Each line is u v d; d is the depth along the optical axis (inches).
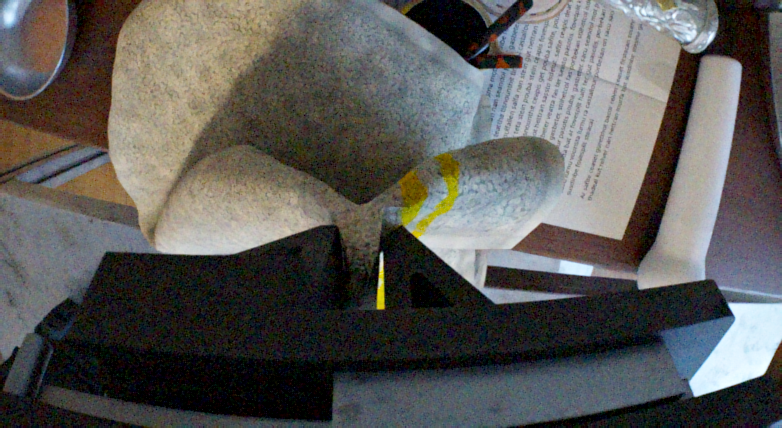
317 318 2.06
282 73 7.83
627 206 10.21
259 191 5.37
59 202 15.34
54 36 8.45
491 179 4.74
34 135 41.21
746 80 9.63
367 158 8.80
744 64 9.53
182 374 2.15
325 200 4.34
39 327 13.25
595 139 9.77
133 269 2.20
